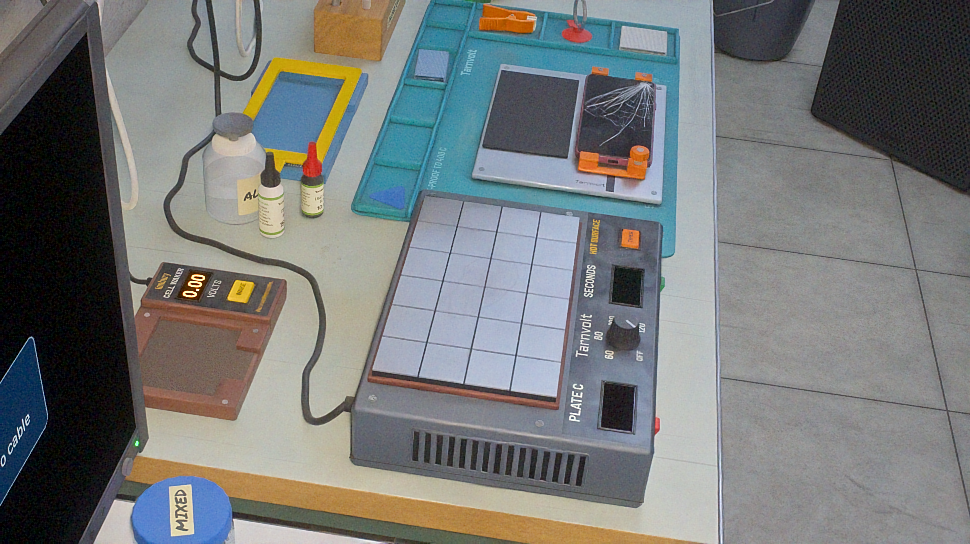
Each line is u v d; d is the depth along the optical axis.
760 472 2.013
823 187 2.683
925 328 2.332
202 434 0.941
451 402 0.892
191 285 1.038
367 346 1.032
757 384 2.177
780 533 1.916
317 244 1.134
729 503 1.956
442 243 1.020
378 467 0.913
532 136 1.277
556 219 1.058
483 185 1.222
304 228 1.152
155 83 1.332
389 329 0.932
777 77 3.051
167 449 0.927
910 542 1.921
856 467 2.038
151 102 1.302
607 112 1.309
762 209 2.600
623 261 1.037
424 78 1.369
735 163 2.731
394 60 1.409
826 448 2.067
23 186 0.577
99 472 0.732
